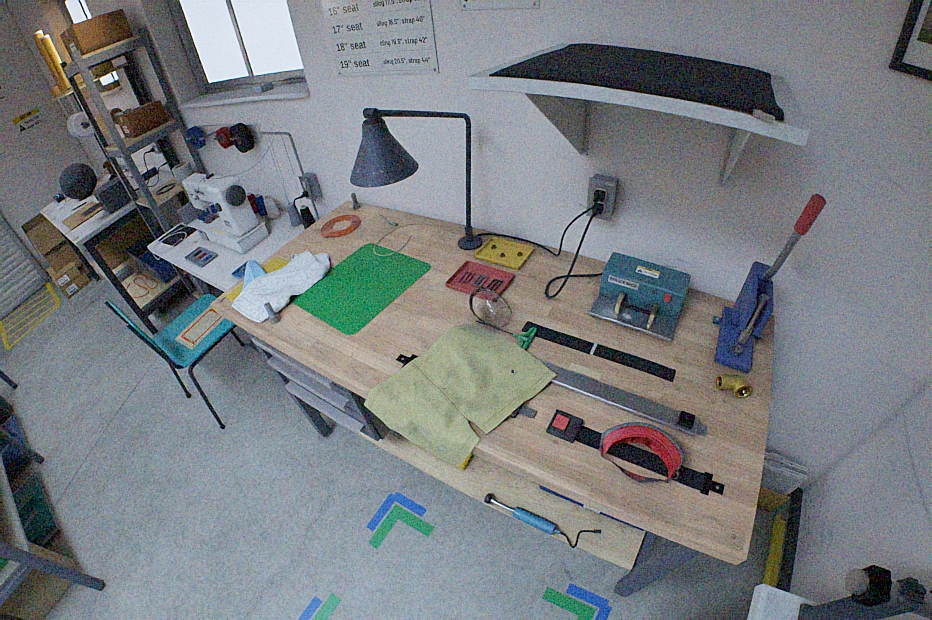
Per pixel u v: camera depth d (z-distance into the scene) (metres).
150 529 1.510
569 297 1.081
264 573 1.402
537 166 1.085
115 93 2.034
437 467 1.480
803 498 1.332
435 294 1.127
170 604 1.280
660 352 0.928
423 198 1.390
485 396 0.875
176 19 1.475
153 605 1.268
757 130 0.421
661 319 0.980
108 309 2.773
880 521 0.817
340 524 1.553
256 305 1.132
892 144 0.572
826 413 1.087
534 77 0.530
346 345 1.017
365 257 1.279
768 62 0.619
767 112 0.407
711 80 0.518
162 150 2.079
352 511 1.592
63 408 2.042
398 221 1.423
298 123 1.421
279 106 1.402
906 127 0.536
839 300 0.851
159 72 1.576
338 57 1.113
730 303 1.025
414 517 1.566
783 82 0.583
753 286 0.792
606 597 1.293
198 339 1.733
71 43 1.235
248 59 1.473
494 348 0.948
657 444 0.757
